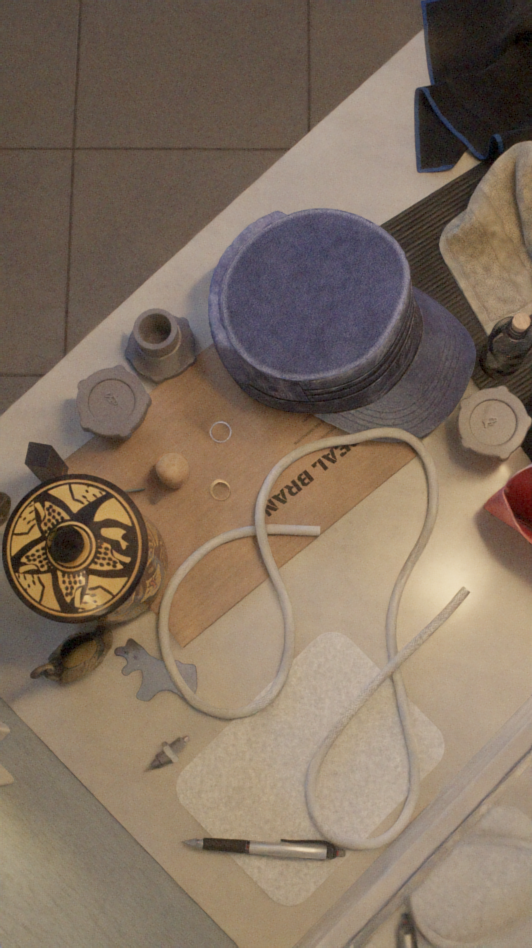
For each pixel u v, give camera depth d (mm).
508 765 848
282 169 1035
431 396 957
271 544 971
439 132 1043
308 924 921
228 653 958
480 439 949
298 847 917
